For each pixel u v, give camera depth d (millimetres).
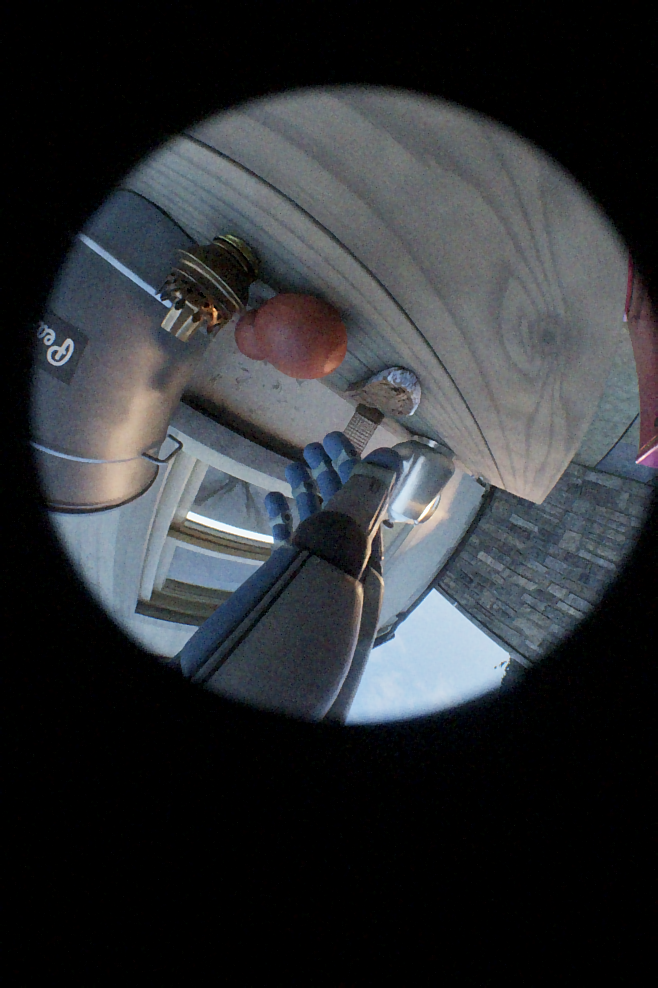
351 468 84
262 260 99
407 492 292
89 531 183
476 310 59
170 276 64
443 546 1280
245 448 392
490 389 95
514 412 96
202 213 66
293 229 65
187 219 74
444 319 74
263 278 122
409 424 315
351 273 79
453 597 1184
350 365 210
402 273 64
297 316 90
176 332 82
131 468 126
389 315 95
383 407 240
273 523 85
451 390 128
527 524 1128
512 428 113
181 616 346
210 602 472
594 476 809
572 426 64
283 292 130
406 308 82
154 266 84
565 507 920
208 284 76
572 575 557
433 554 1206
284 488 465
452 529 1275
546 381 59
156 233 71
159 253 82
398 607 1223
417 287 67
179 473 385
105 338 73
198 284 72
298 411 493
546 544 888
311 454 105
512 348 61
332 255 73
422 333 93
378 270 69
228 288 82
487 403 110
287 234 70
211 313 92
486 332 64
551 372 54
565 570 629
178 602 382
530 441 109
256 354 178
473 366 89
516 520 1231
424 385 149
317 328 93
